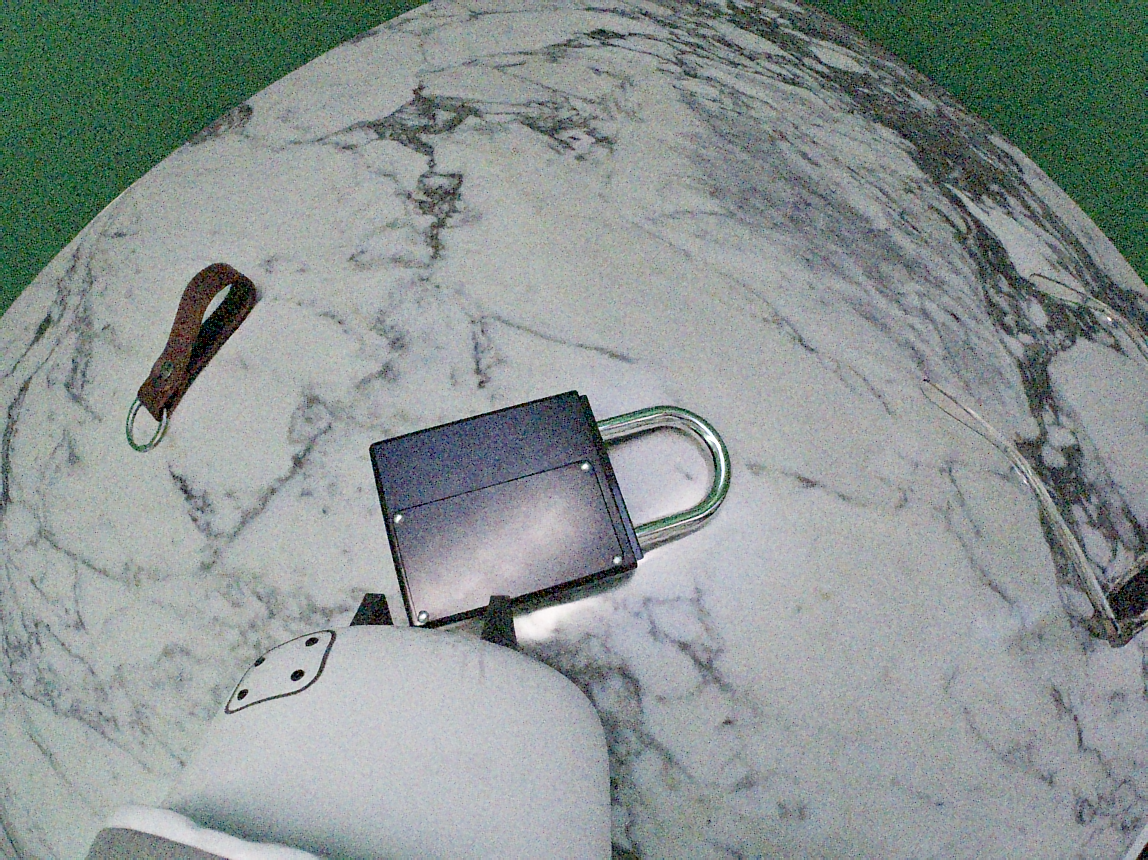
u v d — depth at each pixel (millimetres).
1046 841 136
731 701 177
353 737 66
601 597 193
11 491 222
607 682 183
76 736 174
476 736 71
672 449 211
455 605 162
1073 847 130
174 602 198
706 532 199
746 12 323
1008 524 190
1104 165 215
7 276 259
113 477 220
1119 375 210
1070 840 132
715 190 256
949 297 230
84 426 232
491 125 282
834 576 190
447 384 226
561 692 87
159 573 203
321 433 221
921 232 244
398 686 76
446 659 83
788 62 298
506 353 229
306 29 305
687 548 198
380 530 206
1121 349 216
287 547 205
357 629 90
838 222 247
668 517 191
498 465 179
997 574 184
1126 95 164
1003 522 191
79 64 202
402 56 318
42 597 199
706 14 322
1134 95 158
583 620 191
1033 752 155
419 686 76
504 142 276
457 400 223
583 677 184
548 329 232
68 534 211
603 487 179
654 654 185
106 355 247
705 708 177
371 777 60
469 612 162
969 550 189
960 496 197
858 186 256
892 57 305
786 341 225
